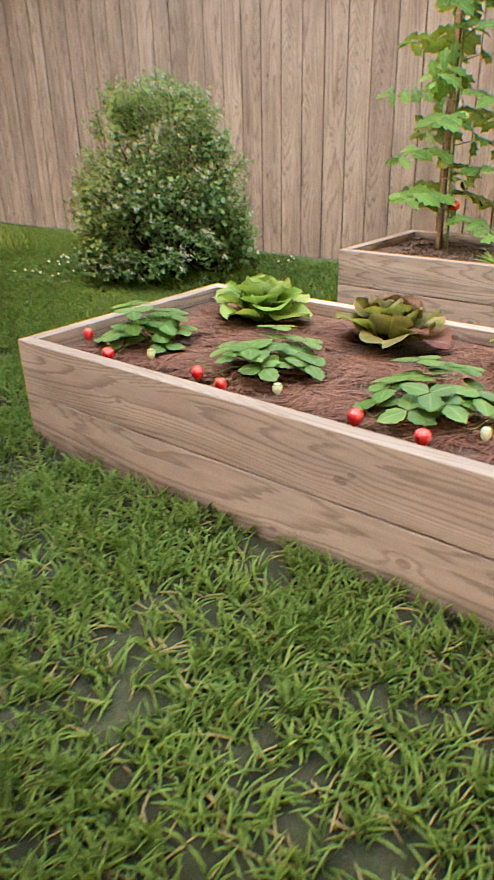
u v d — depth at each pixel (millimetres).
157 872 772
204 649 1080
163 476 1552
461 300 2601
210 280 3549
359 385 1498
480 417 1297
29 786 871
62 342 1815
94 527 1426
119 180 3378
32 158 5455
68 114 5004
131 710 999
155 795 870
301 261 4084
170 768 886
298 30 3638
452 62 2643
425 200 2729
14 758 896
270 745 937
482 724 946
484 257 2823
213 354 1521
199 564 1329
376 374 1533
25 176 5592
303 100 3767
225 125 4156
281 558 1342
